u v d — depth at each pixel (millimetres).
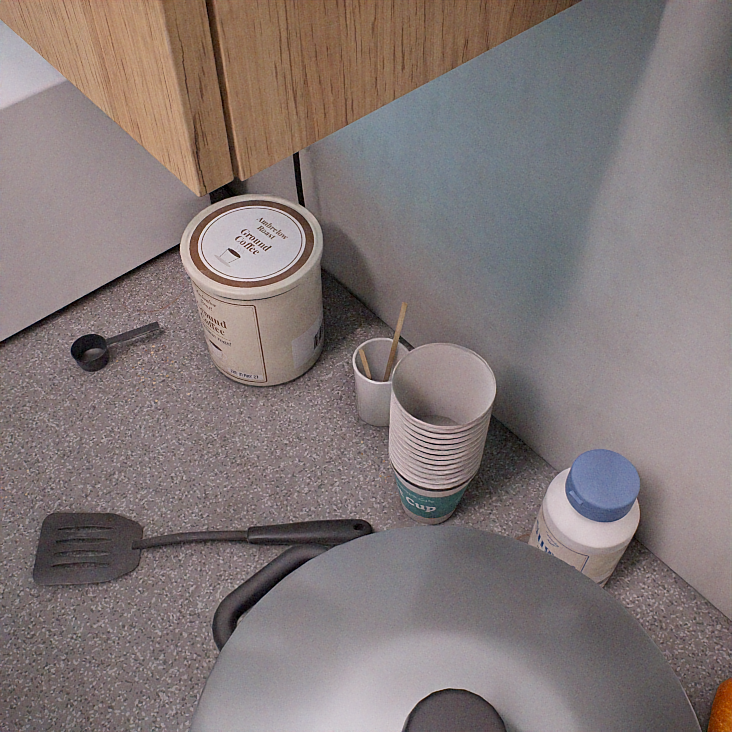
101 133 888
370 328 1001
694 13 489
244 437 906
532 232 709
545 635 388
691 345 635
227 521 844
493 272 784
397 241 889
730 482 684
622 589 801
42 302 976
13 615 784
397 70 368
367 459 889
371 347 887
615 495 676
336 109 356
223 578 807
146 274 1055
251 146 336
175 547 827
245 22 296
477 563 417
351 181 896
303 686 373
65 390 944
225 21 290
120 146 914
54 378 954
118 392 942
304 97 339
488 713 335
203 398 937
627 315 673
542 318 763
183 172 334
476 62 651
